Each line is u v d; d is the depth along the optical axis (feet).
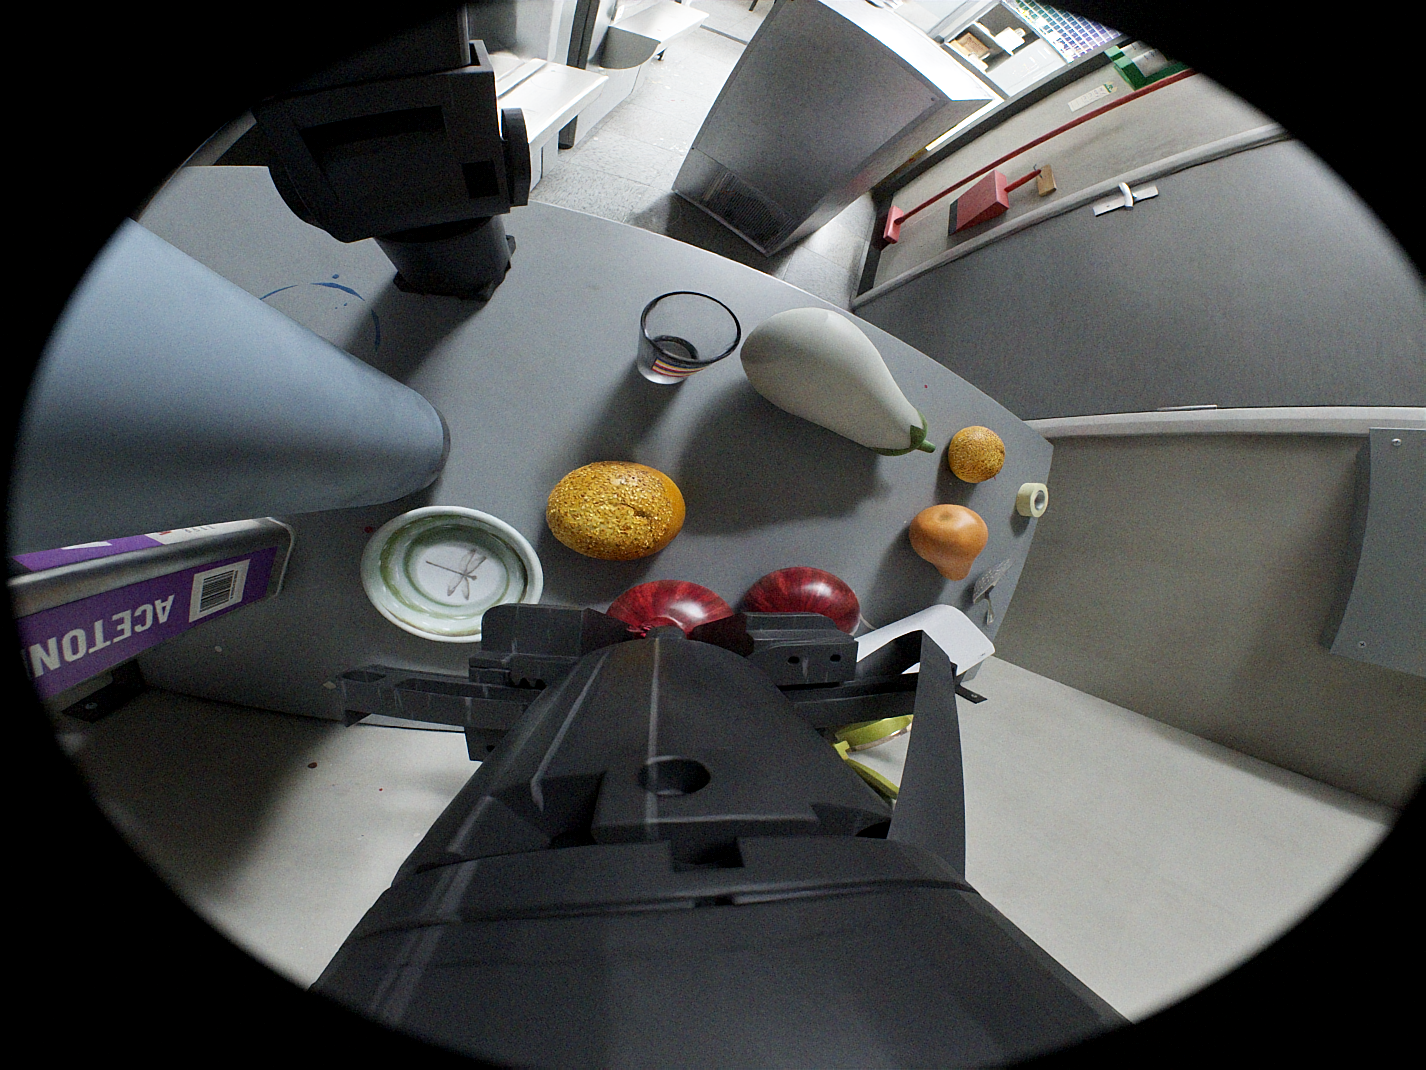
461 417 0.522
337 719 0.477
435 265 0.340
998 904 0.320
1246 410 0.923
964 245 2.462
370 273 0.367
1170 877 0.277
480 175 0.240
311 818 0.252
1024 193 1.840
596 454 0.640
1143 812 0.509
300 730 0.411
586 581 0.680
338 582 0.469
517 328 0.521
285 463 0.176
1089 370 1.661
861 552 0.970
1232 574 0.976
